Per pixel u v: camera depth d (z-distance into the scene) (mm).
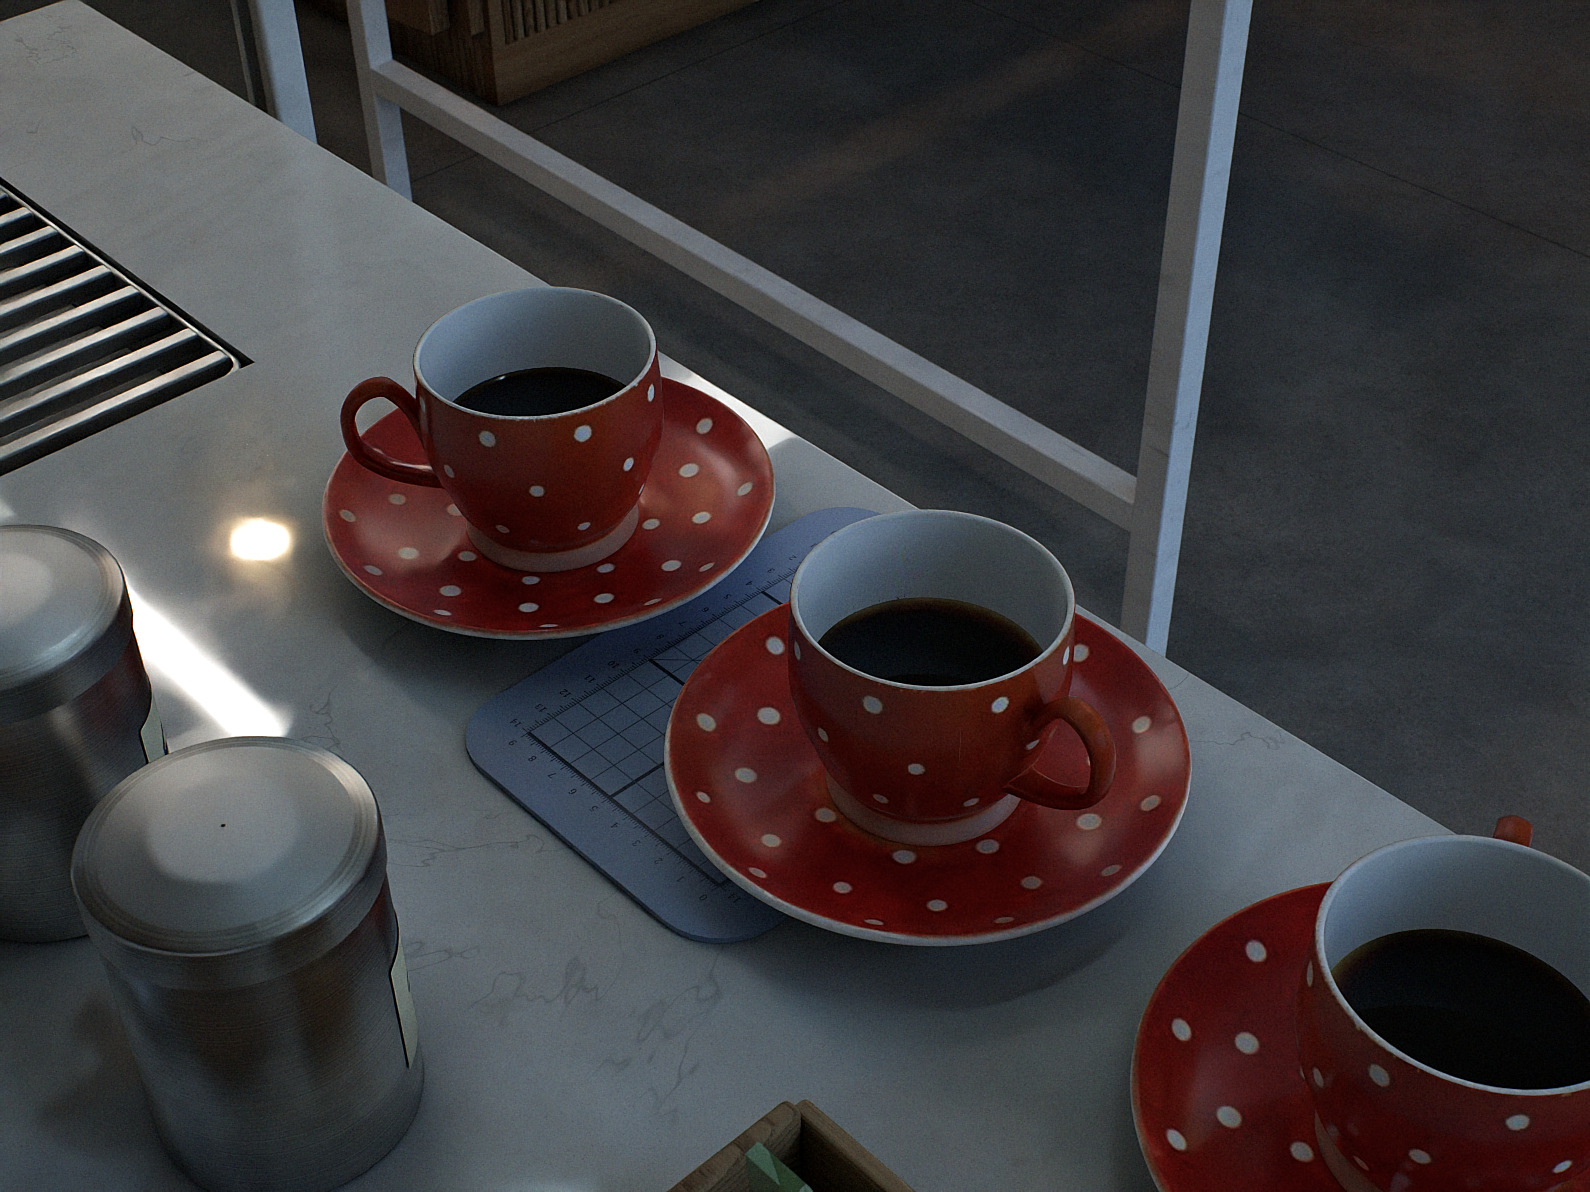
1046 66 3077
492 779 660
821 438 2380
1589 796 1939
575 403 735
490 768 661
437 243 910
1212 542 2229
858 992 595
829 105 2992
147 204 939
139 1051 521
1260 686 2058
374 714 684
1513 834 541
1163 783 627
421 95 2555
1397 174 2823
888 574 641
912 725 578
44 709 560
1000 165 2854
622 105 2999
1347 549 2218
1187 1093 550
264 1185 538
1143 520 1924
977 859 617
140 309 896
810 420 2407
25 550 589
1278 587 2172
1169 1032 560
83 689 566
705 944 609
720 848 606
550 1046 582
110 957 493
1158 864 631
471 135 2506
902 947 607
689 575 714
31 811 579
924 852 621
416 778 662
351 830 508
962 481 2316
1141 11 3214
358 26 2591
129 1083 574
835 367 2488
